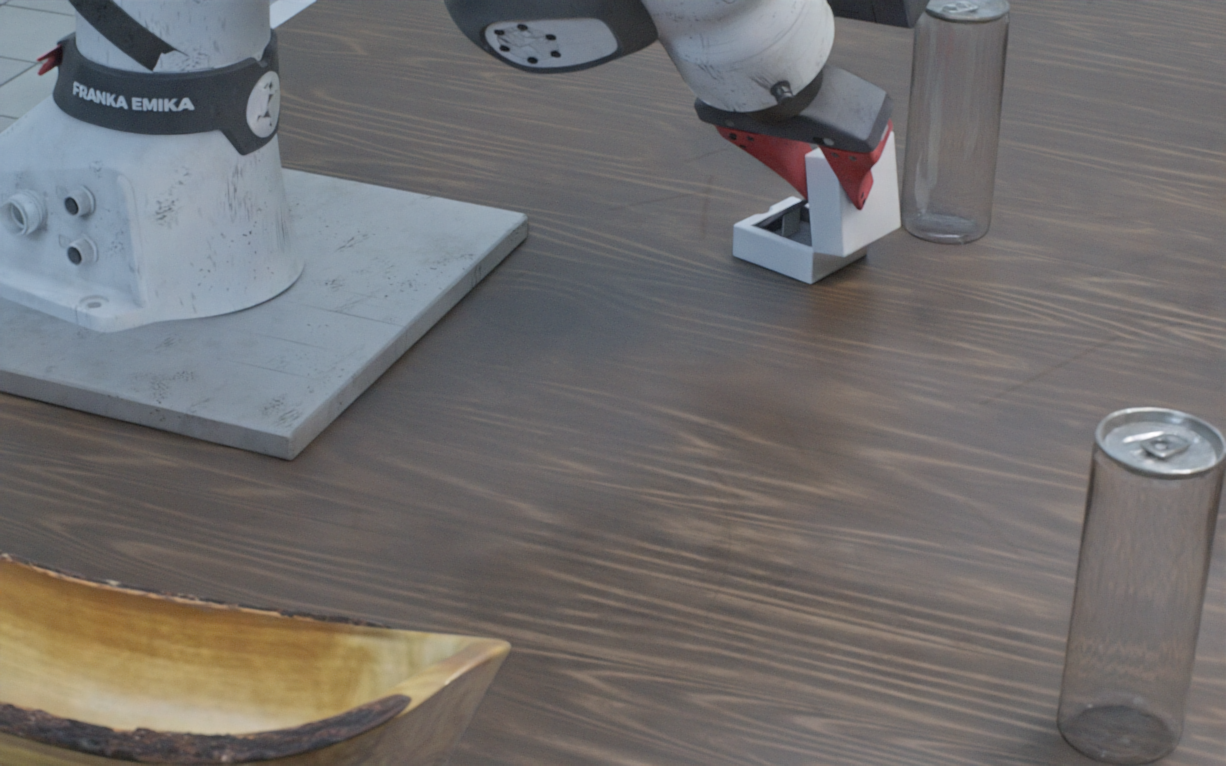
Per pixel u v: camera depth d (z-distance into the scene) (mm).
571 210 1662
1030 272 1601
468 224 1599
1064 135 1801
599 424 1414
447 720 1044
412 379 1454
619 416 1423
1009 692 1198
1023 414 1438
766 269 1593
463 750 1148
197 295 1472
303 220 1598
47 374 1411
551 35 1349
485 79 1859
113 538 1295
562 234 1629
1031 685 1204
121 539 1294
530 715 1173
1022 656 1225
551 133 1774
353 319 1480
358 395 1431
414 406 1426
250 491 1340
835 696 1193
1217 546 1318
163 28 1412
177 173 1446
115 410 1399
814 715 1179
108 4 1410
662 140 1768
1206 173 1751
